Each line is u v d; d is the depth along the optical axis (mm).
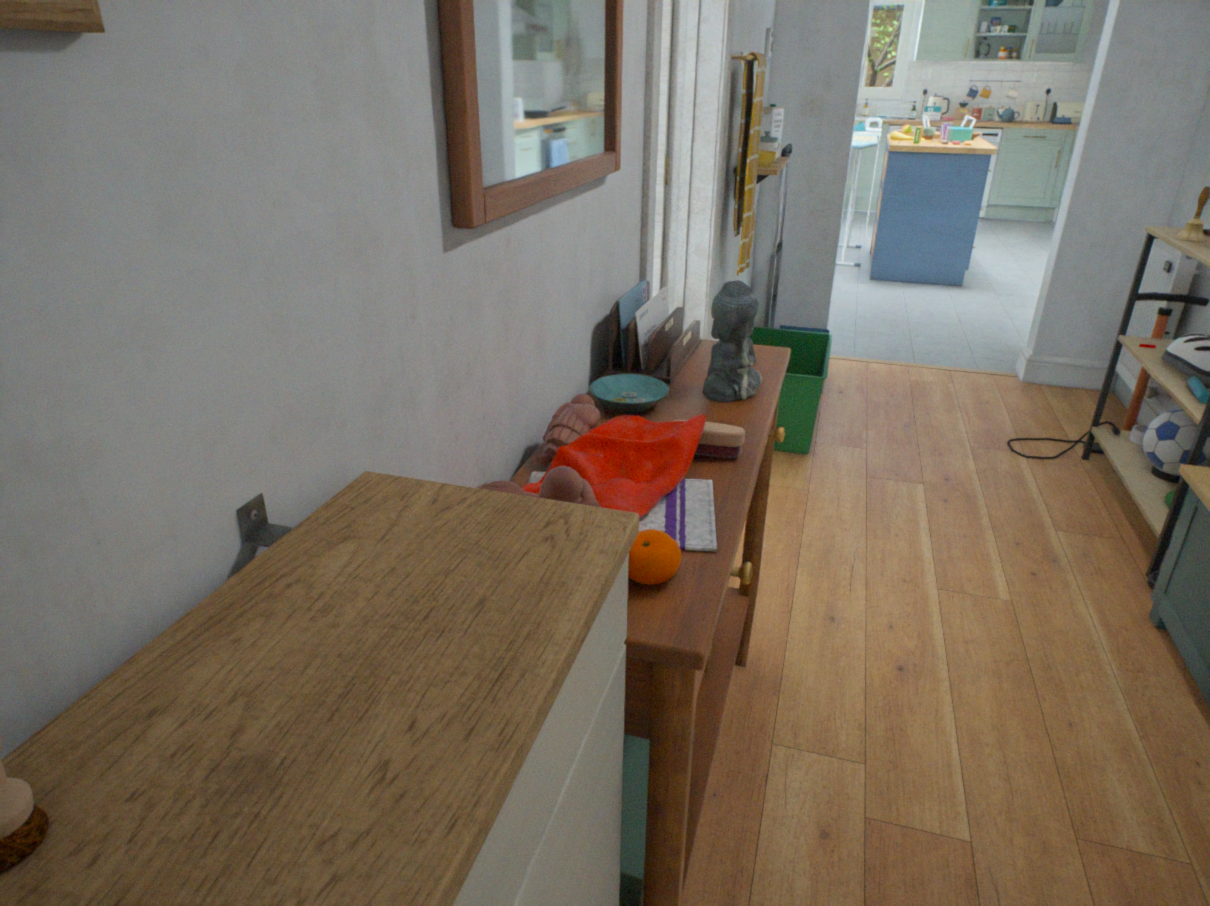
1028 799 1651
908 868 1504
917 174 5388
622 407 1334
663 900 986
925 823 1595
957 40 7875
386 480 740
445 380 945
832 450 3157
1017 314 4971
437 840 397
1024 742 1791
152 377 534
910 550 2504
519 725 467
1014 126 7764
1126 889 1471
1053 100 8100
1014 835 1572
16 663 467
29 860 384
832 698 1909
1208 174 3128
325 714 473
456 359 966
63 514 483
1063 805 1638
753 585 1891
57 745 449
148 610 557
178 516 572
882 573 2387
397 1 749
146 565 550
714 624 856
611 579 622
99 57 467
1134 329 3400
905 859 1521
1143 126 3349
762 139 3072
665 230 2668
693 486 1110
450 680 501
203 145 550
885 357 4192
